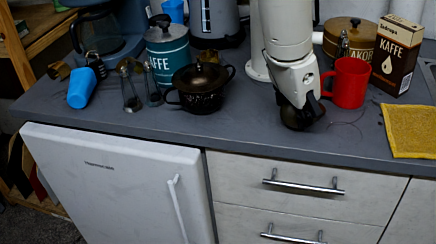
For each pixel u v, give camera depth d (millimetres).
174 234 918
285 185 661
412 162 570
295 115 615
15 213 1628
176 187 762
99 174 822
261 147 643
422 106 686
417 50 662
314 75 505
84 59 885
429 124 639
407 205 667
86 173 838
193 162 695
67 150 794
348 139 631
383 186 650
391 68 699
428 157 567
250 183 753
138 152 724
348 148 612
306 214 774
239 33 971
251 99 751
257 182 744
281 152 637
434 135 614
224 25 916
